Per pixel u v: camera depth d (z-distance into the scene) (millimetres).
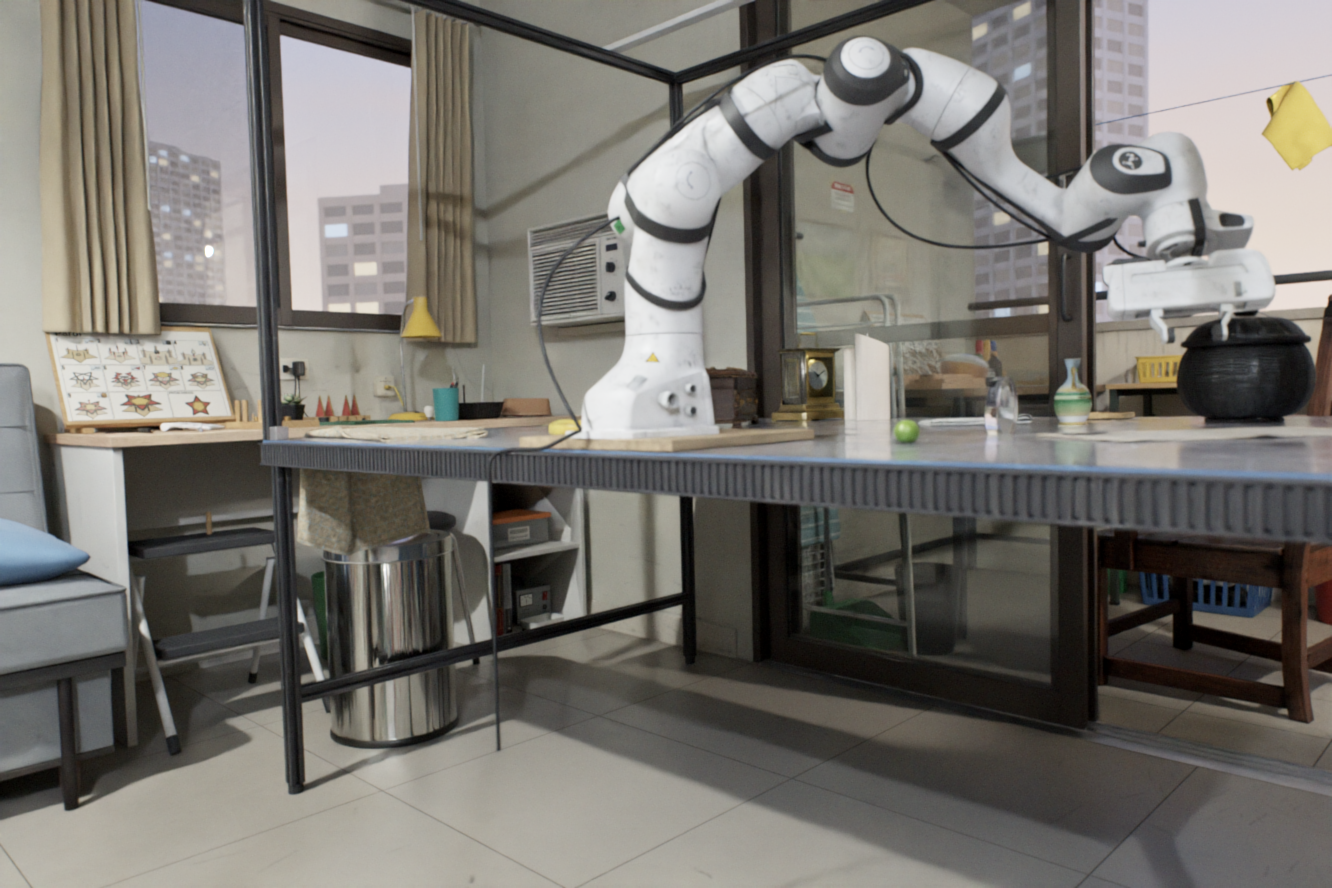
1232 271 1289
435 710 2269
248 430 2422
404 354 3418
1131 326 3733
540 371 3482
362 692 2207
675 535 3045
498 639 2331
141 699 2630
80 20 2593
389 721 2210
